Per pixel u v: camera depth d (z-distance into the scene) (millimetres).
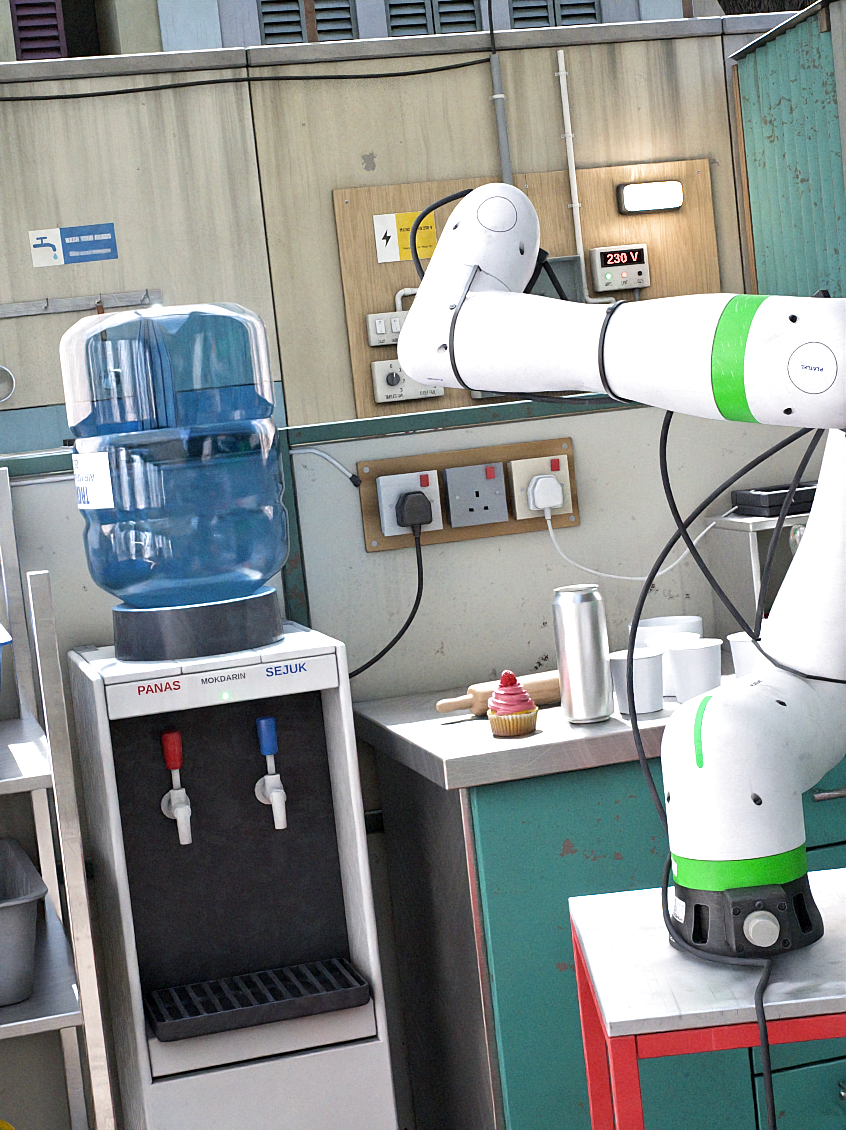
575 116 6878
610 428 3108
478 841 2565
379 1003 2708
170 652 2678
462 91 6773
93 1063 2443
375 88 6697
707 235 7004
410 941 2933
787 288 6801
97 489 2669
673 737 2092
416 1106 3029
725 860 2077
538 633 3097
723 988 1980
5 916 2464
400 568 3036
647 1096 2641
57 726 2409
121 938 2648
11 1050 2928
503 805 2568
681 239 6981
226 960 2779
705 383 2025
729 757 2061
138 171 6515
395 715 2866
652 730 2581
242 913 2781
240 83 6583
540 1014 2596
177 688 2614
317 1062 2691
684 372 2034
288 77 6586
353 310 6702
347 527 3011
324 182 6671
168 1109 2643
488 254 2218
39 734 2706
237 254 6612
